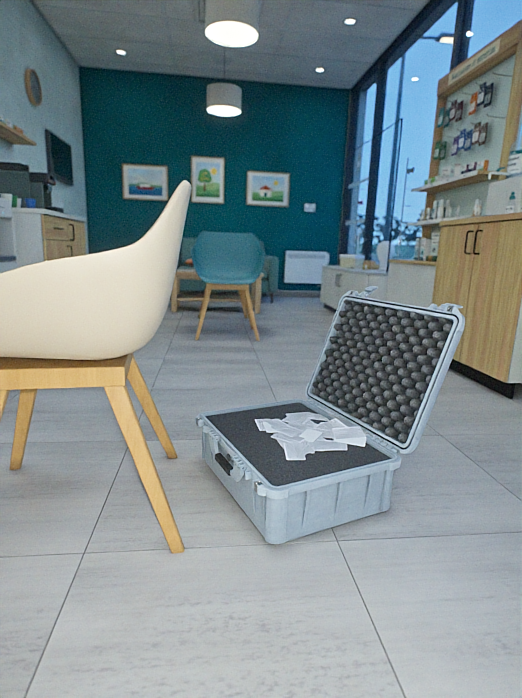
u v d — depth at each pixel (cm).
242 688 69.8
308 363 272.9
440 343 116.2
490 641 79.9
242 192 615.1
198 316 432.9
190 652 75.6
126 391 98.2
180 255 596.9
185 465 140.2
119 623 80.9
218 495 123.9
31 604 84.4
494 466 147.0
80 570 93.6
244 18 293.7
